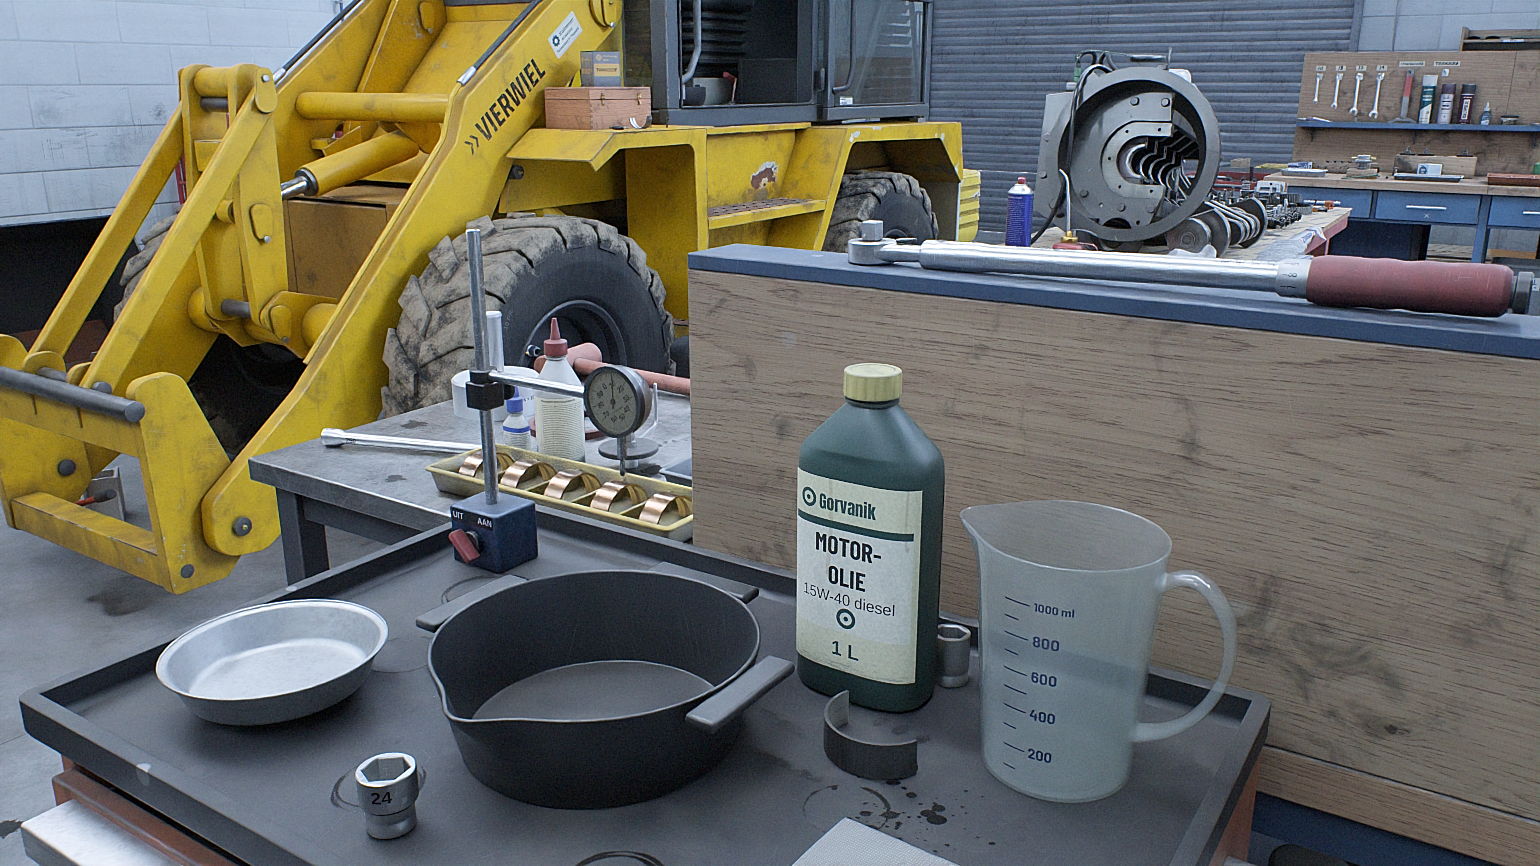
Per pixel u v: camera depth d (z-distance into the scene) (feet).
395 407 10.601
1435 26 28.347
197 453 9.660
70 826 2.452
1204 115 9.567
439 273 10.666
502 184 11.777
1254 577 2.677
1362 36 29.231
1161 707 2.678
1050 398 2.845
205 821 2.217
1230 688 2.620
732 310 3.306
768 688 2.340
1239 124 31.061
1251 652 2.722
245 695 2.653
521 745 2.225
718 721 2.204
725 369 3.369
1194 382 2.646
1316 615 2.621
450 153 11.164
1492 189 17.995
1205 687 2.628
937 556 2.606
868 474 2.512
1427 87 19.784
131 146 24.490
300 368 14.457
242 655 2.832
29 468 11.096
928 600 2.601
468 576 3.381
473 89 11.289
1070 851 2.180
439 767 2.443
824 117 15.440
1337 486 2.531
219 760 2.468
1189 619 2.785
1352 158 19.512
